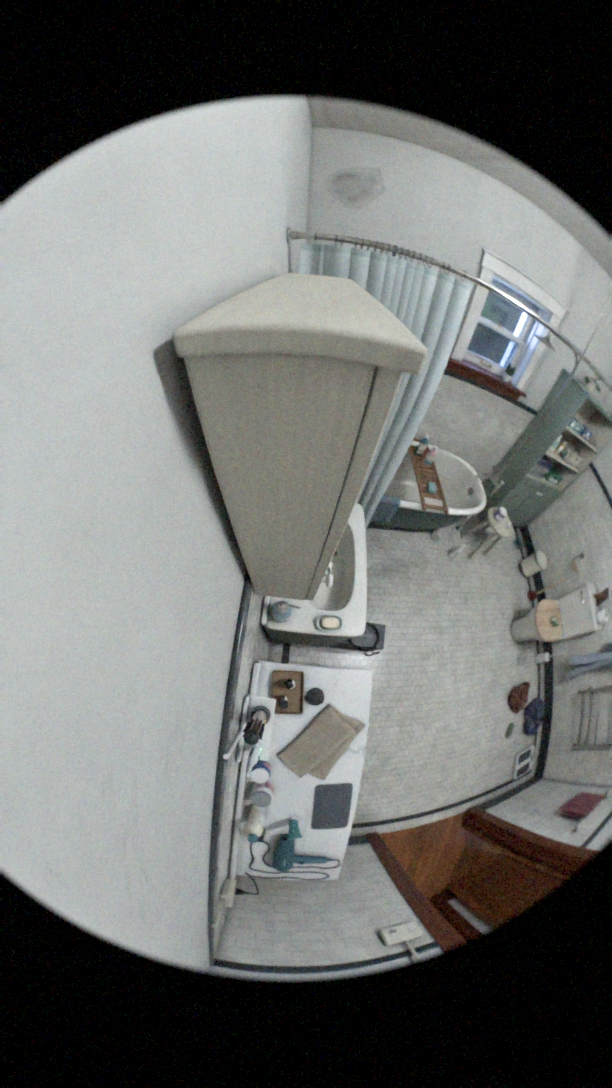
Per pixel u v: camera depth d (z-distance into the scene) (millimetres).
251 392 170
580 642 1097
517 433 1556
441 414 1670
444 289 422
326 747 719
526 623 1480
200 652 307
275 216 233
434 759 1232
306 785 646
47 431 69
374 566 2003
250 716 657
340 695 826
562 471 1504
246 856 445
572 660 1062
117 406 112
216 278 165
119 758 111
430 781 1135
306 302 155
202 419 196
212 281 161
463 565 2016
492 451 1828
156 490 177
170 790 174
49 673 74
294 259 559
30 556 70
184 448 212
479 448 1849
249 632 676
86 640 106
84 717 91
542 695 1328
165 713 197
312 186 390
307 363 145
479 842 624
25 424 56
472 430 1709
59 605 87
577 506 1346
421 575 1969
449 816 910
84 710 92
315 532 348
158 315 115
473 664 1585
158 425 162
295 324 114
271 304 147
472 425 1666
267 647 1439
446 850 683
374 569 1990
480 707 1397
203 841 231
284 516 321
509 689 1431
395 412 911
